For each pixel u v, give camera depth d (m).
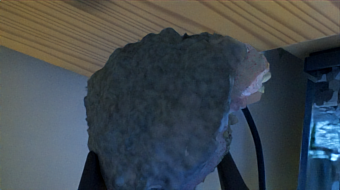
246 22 0.213
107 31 0.252
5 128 0.323
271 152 0.505
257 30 0.219
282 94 0.528
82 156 0.359
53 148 0.344
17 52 0.334
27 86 0.336
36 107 0.339
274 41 0.228
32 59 0.341
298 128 0.541
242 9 0.201
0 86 0.324
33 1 0.230
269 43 0.231
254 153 0.487
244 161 0.476
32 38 0.284
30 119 0.335
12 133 0.326
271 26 0.212
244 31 0.223
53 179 0.342
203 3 0.202
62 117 0.351
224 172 0.151
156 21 0.229
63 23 0.252
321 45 0.414
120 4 0.217
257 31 0.220
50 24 0.256
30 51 0.310
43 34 0.274
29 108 0.335
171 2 0.206
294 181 0.526
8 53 0.330
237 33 0.226
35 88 0.340
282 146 0.518
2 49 0.327
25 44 0.297
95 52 0.289
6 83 0.326
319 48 0.421
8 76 0.328
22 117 0.331
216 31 0.228
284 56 0.538
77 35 0.266
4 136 0.322
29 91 0.337
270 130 0.508
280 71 0.530
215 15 0.211
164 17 0.223
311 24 0.204
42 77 0.344
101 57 0.297
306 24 0.205
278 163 0.511
